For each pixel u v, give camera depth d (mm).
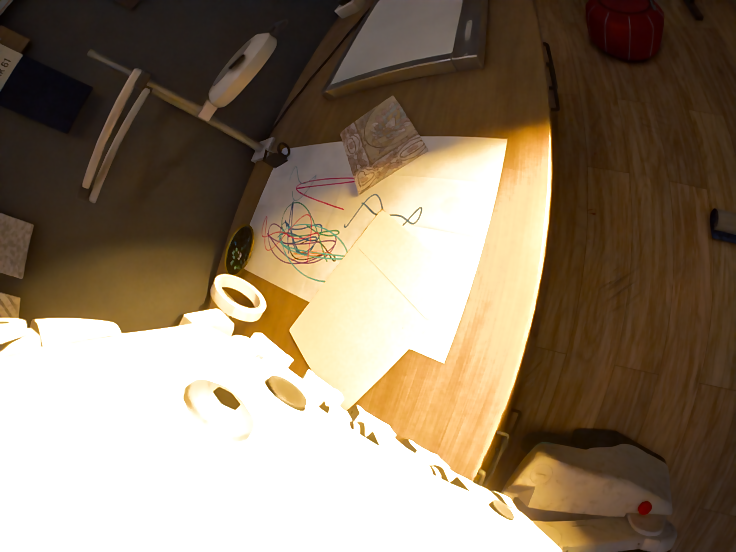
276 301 480
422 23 414
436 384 294
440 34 378
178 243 597
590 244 919
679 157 660
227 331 51
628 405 680
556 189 814
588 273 906
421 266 338
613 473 439
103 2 243
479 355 276
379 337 348
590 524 383
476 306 291
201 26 460
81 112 321
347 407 349
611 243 861
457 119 356
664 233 708
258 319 469
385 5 522
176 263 601
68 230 367
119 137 353
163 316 588
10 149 214
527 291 262
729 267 483
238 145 666
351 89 498
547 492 517
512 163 297
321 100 576
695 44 516
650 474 404
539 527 434
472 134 337
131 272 510
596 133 942
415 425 294
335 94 525
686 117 618
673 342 618
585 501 441
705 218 574
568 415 822
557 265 993
